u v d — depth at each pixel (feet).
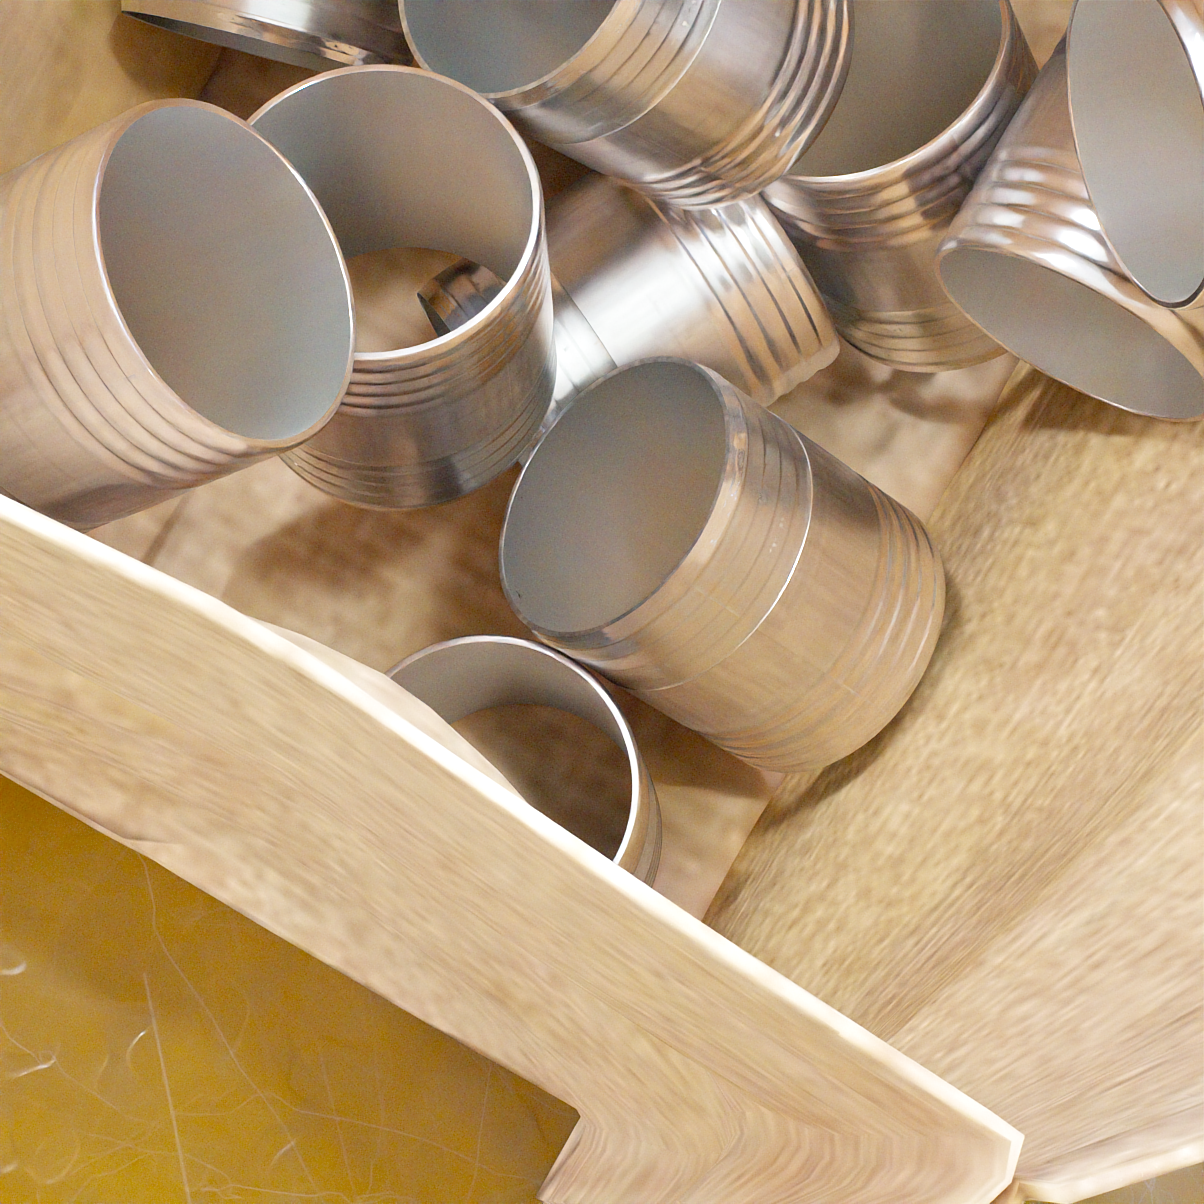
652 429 2.059
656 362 1.991
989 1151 1.102
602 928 1.260
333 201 2.001
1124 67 1.842
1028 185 1.893
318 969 2.209
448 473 1.957
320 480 1.982
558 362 2.046
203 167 1.768
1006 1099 1.430
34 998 2.206
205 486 2.262
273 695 1.272
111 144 1.647
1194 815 1.649
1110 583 1.972
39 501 1.724
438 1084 2.196
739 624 1.929
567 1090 2.064
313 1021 2.203
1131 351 2.035
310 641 1.715
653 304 2.049
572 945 1.349
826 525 1.953
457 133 1.920
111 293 1.618
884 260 2.045
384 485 1.960
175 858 2.207
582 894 1.197
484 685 2.124
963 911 1.831
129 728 1.852
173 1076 2.197
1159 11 1.825
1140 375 2.026
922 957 1.817
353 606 2.247
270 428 1.759
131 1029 2.202
